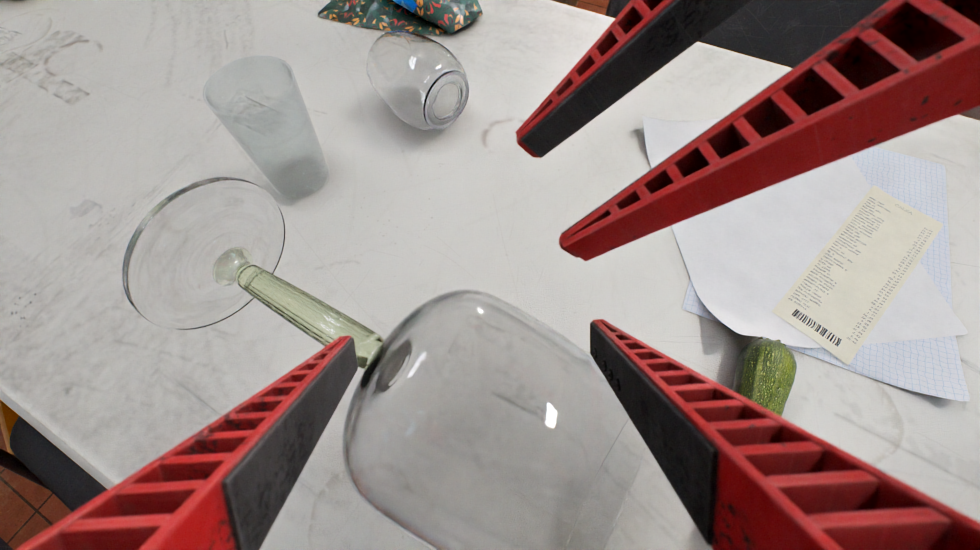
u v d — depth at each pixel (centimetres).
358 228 44.6
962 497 31.6
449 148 49.5
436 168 48.1
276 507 9.1
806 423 34.3
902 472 32.5
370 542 31.4
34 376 38.1
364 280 41.7
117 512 7.2
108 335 39.7
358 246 43.5
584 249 12.2
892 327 37.7
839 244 41.7
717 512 7.6
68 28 62.9
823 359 36.5
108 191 48.0
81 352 39.0
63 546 6.4
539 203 45.4
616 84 13.3
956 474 32.3
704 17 12.1
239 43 60.0
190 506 6.7
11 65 59.2
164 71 57.6
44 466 63.1
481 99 53.2
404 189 46.8
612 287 40.5
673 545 30.7
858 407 34.8
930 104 8.3
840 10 64.0
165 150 50.7
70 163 50.2
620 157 48.1
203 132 51.9
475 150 49.2
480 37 59.0
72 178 49.1
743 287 39.9
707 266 41.1
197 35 61.2
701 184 10.1
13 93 56.4
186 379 37.6
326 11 62.4
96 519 6.6
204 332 39.6
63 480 62.1
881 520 5.6
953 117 49.4
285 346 38.7
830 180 45.4
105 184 48.5
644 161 47.7
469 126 51.1
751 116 9.6
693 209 11.0
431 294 40.7
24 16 64.8
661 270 41.2
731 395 9.1
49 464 63.2
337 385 13.3
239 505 7.7
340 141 50.5
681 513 31.7
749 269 40.8
